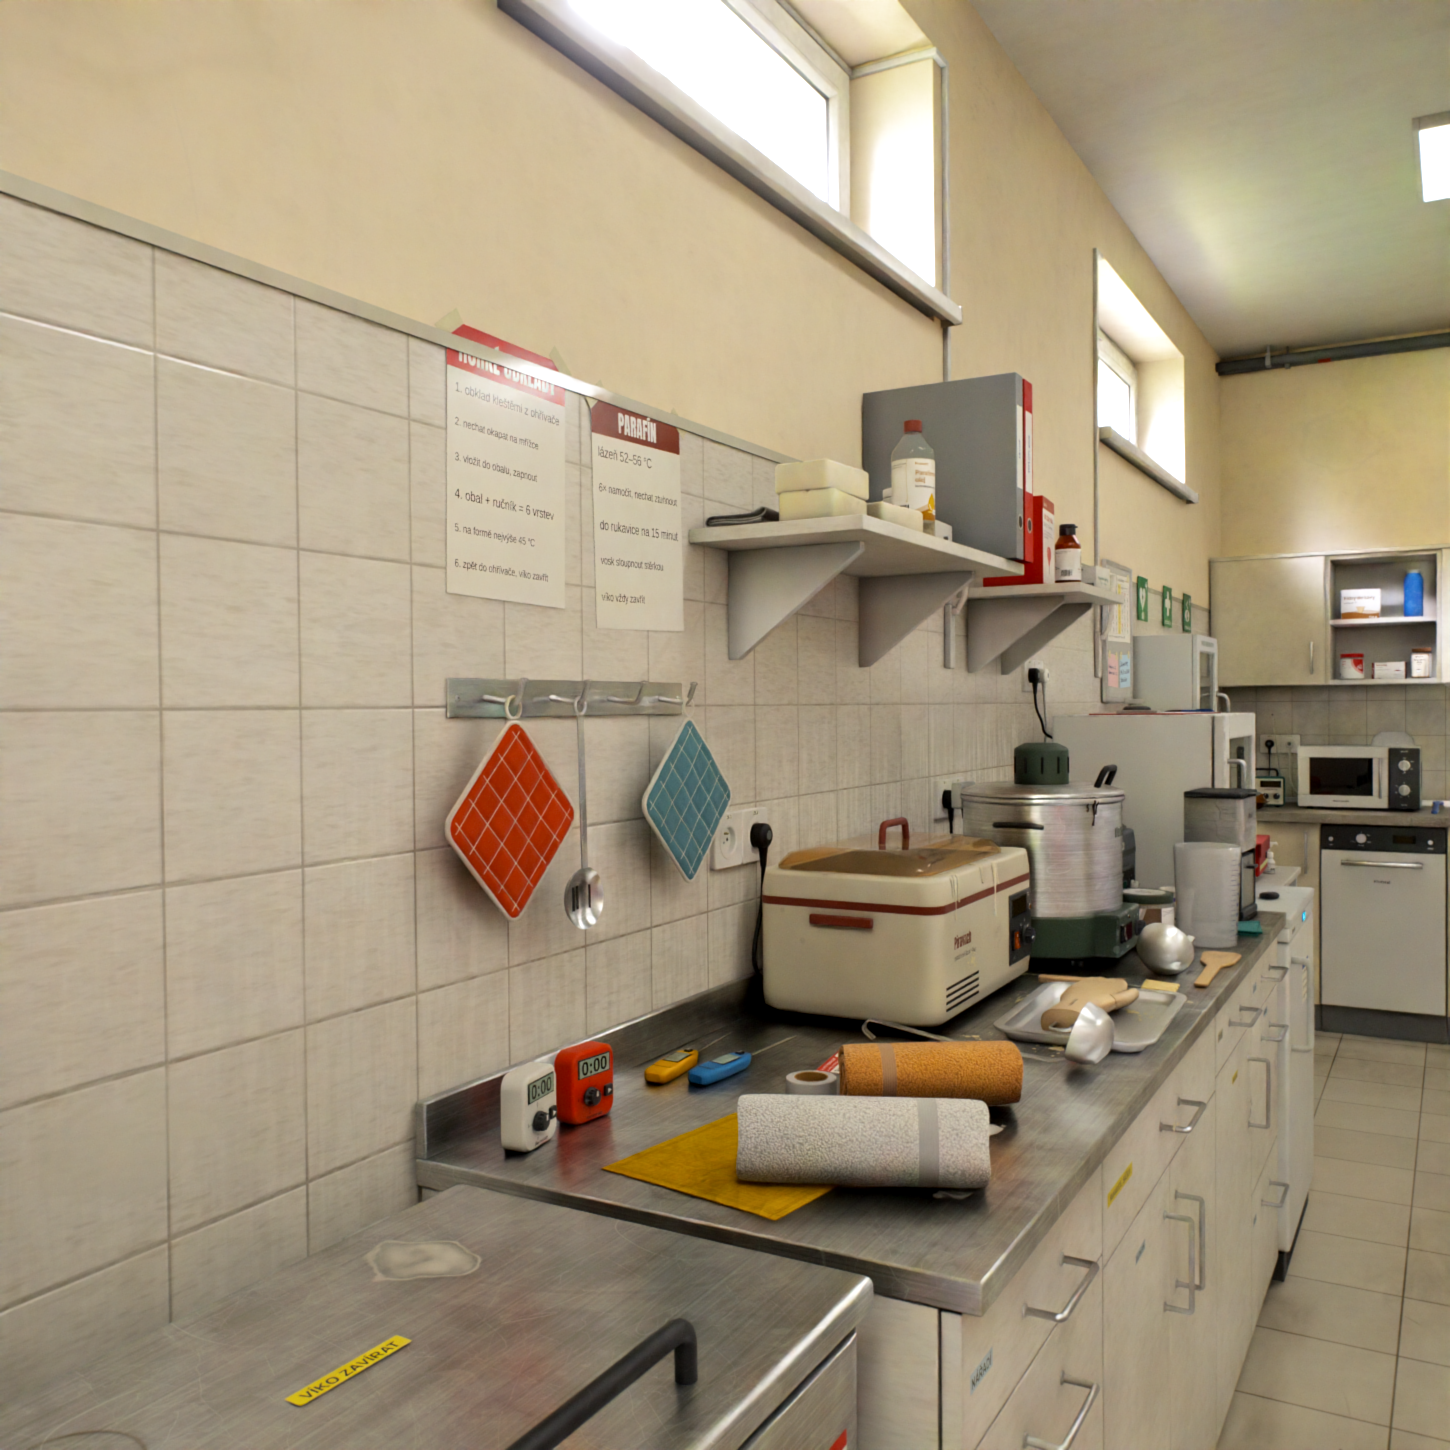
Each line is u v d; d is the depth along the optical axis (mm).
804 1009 1898
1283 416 5758
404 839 1333
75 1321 1016
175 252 1093
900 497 1996
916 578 2282
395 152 1322
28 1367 983
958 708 2808
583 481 1606
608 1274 1034
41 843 992
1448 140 3540
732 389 1935
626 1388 861
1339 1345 2691
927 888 1804
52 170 1000
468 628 1419
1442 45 3088
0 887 964
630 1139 1393
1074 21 2964
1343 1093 4421
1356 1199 3479
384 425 1309
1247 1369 2598
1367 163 3761
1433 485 5473
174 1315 1094
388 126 1314
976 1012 1954
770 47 2453
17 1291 975
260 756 1173
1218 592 5585
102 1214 1036
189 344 1108
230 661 1144
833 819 2247
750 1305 979
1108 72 3205
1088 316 3793
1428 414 5478
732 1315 963
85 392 1024
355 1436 807
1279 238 4363
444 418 1386
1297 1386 2532
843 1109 1242
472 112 1425
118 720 1049
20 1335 977
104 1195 1038
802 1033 1838
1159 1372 1745
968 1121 1227
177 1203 1097
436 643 1375
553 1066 1523
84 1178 1023
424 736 1359
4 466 967
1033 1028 1843
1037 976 2209
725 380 1917
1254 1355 2653
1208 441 5607
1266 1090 2458
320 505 1235
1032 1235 1161
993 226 3020
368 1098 1289
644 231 1726
